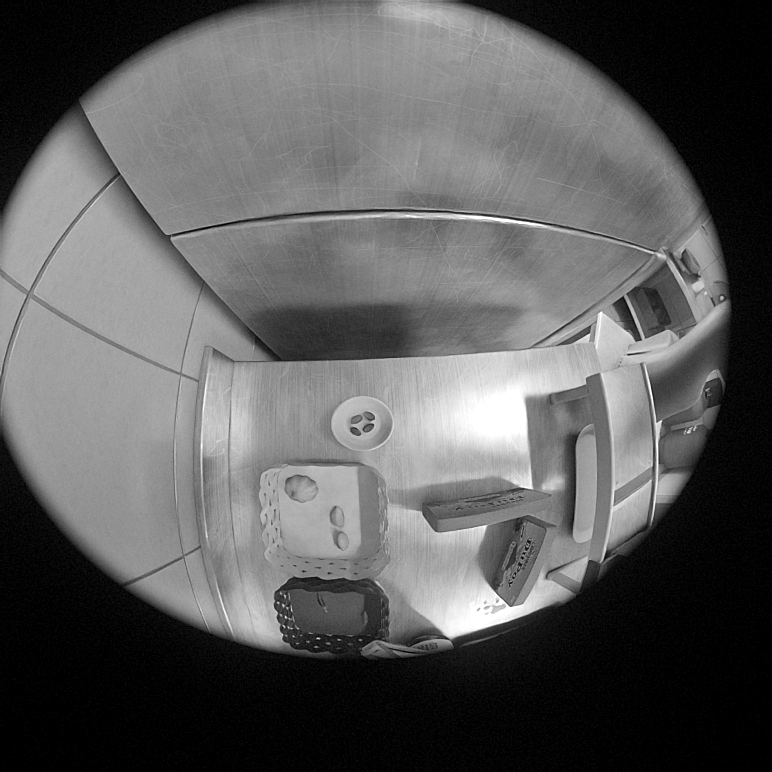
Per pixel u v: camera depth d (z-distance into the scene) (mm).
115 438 136
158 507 153
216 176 132
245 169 132
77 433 99
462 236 199
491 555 210
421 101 92
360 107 98
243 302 295
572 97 63
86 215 112
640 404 200
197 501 208
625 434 186
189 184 133
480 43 50
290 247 210
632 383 216
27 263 66
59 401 90
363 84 84
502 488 264
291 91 85
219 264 223
